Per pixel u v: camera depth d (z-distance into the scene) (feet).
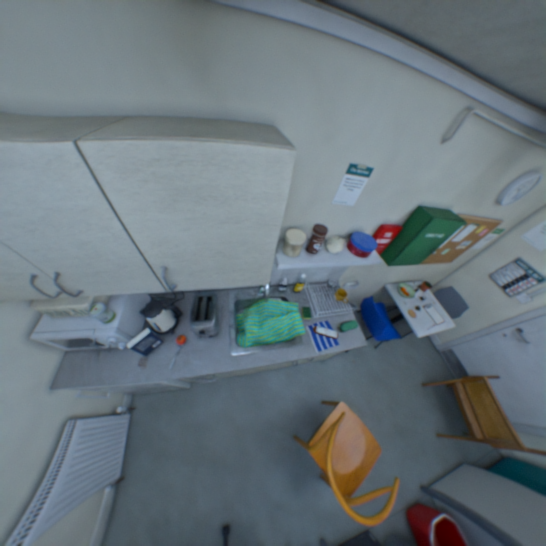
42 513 2.033
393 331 5.924
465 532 3.381
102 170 1.095
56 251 1.518
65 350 2.932
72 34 1.042
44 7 0.968
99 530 2.952
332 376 6.065
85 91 1.280
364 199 2.933
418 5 0.935
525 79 1.426
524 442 4.380
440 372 6.579
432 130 2.096
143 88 1.378
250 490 3.896
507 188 3.130
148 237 1.644
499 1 0.839
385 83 1.635
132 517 3.241
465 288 6.152
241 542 3.257
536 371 4.183
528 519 2.977
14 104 1.232
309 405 5.392
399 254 3.776
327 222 3.234
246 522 3.483
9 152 0.865
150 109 1.521
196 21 1.115
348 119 1.908
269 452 4.487
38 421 2.271
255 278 2.574
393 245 3.917
